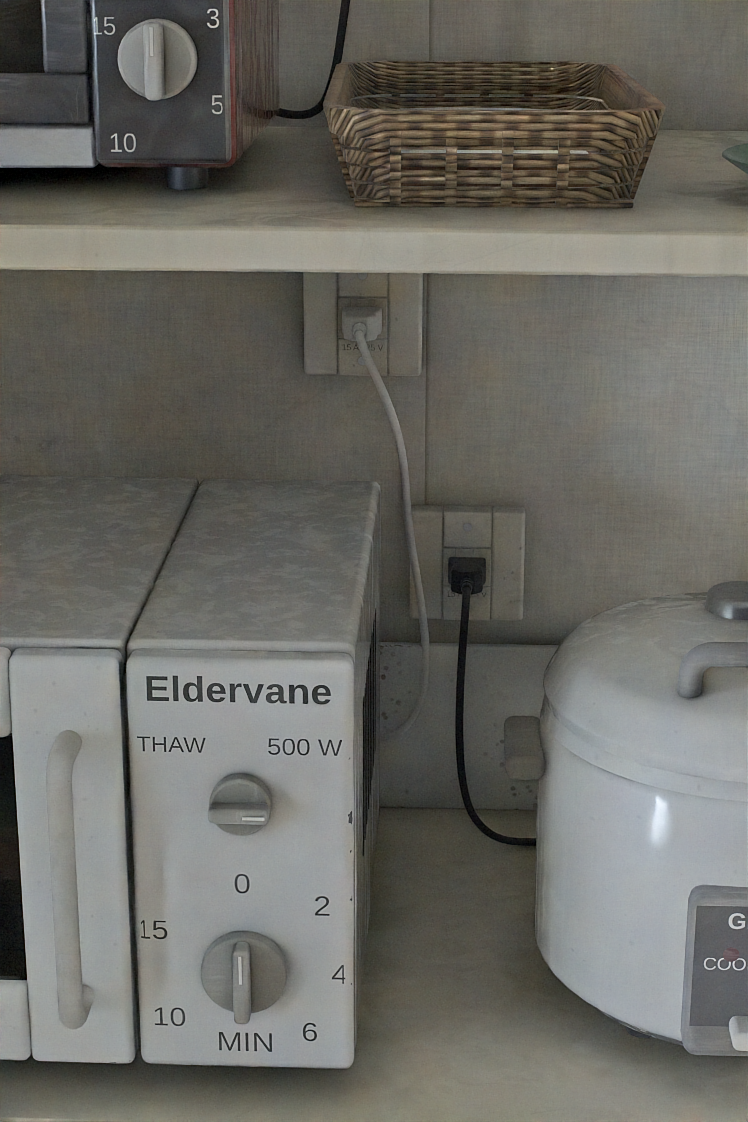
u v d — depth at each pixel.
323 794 1.109
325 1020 1.153
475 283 1.430
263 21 1.204
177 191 1.095
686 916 1.150
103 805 1.117
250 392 1.462
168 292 1.442
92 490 1.384
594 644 1.224
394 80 1.294
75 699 1.098
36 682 1.096
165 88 1.043
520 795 1.526
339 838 1.117
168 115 1.058
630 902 1.167
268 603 1.169
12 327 1.455
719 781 1.122
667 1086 1.179
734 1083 1.182
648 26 1.370
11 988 1.156
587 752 1.171
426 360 1.449
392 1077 1.188
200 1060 1.164
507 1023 1.245
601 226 0.987
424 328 1.442
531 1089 1.176
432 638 1.514
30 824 1.122
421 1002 1.268
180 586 1.196
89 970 1.149
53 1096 1.168
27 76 1.056
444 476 1.475
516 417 1.459
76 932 1.102
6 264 0.993
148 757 1.107
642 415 1.454
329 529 1.302
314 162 1.209
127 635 1.124
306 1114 1.152
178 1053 1.164
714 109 1.385
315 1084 1.181
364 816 1.246
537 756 1.217
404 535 1.490
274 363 1.454
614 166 1.031
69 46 1.049
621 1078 1.187
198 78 1.052
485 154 1.025
